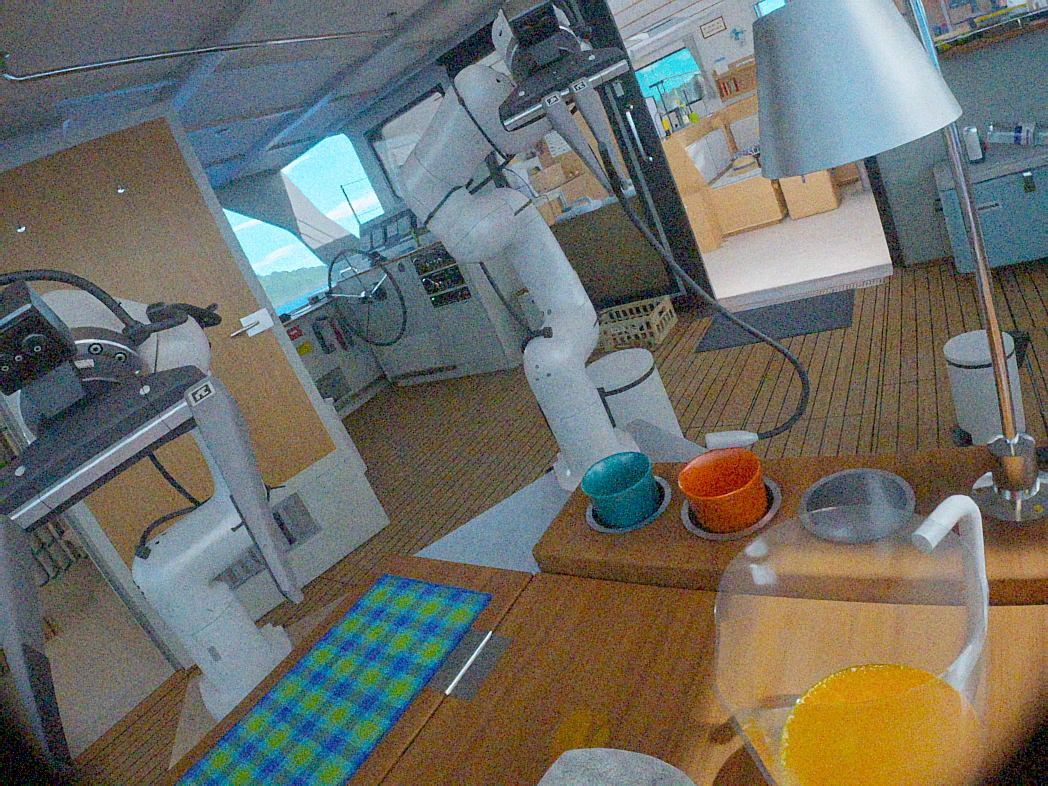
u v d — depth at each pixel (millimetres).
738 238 4510
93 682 2068
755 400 2164
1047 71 2061
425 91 3786
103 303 331
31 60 1506
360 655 568
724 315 499
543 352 732
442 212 713
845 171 4606
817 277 3053
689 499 509
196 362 387
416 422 3563
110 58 1764
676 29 6903
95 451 274
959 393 1412
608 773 320
